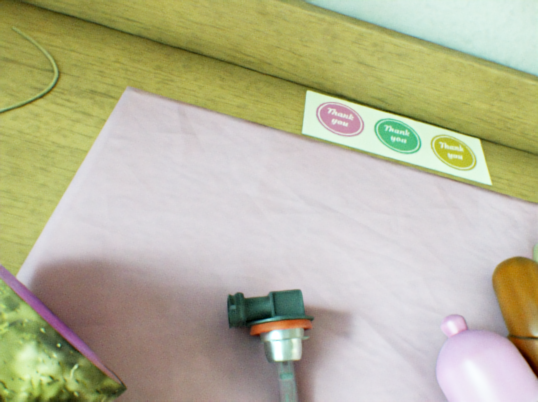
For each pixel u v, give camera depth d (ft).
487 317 0.880
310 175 1.002
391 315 0.829
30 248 0.738
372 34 1.074
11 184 0.803
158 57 1.129
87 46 1.088
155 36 1.152
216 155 0.969
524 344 0.796
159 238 0.808
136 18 1.122
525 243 1.038
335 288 0.835
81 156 0.879
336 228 0.925
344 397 0.713
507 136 1.238
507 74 1.108
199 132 0.999
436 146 1.177
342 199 0.981
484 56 1.134
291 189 0.962
